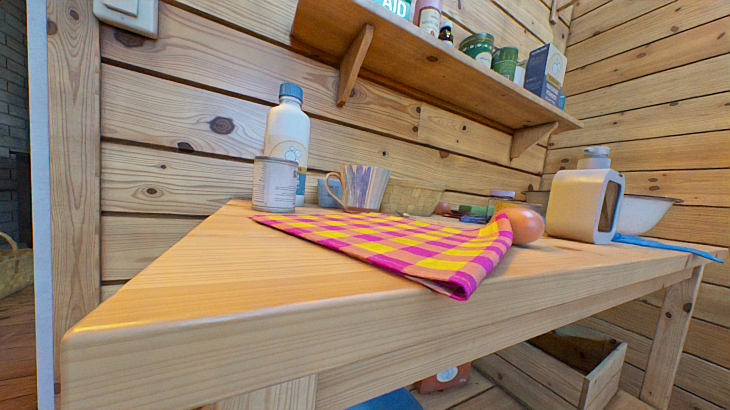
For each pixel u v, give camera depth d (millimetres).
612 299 308
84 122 371
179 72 425
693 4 712
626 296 336
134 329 51
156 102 416
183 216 468
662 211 526
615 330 820
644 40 798
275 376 67
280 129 391
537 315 213
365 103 605
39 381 392
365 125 613
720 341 639
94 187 386
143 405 53
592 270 170
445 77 590
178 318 55
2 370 750
